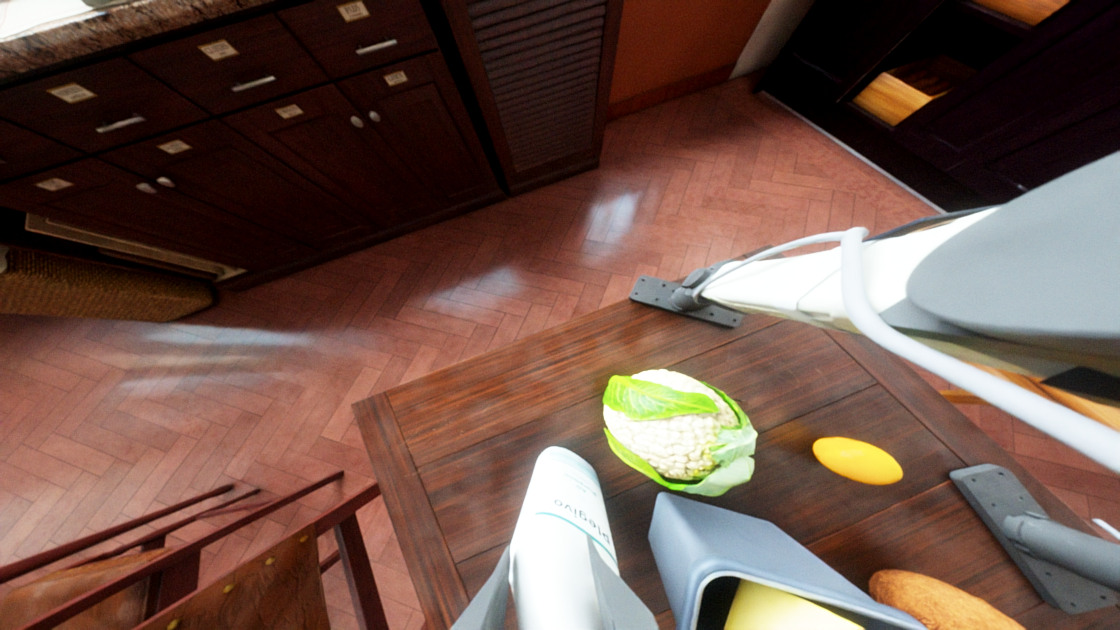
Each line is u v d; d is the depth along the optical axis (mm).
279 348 1194
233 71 600
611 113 1482
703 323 369
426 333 1173
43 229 799
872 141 1262
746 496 302
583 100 1002
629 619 105
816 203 1263
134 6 473
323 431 1064
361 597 402
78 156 637
